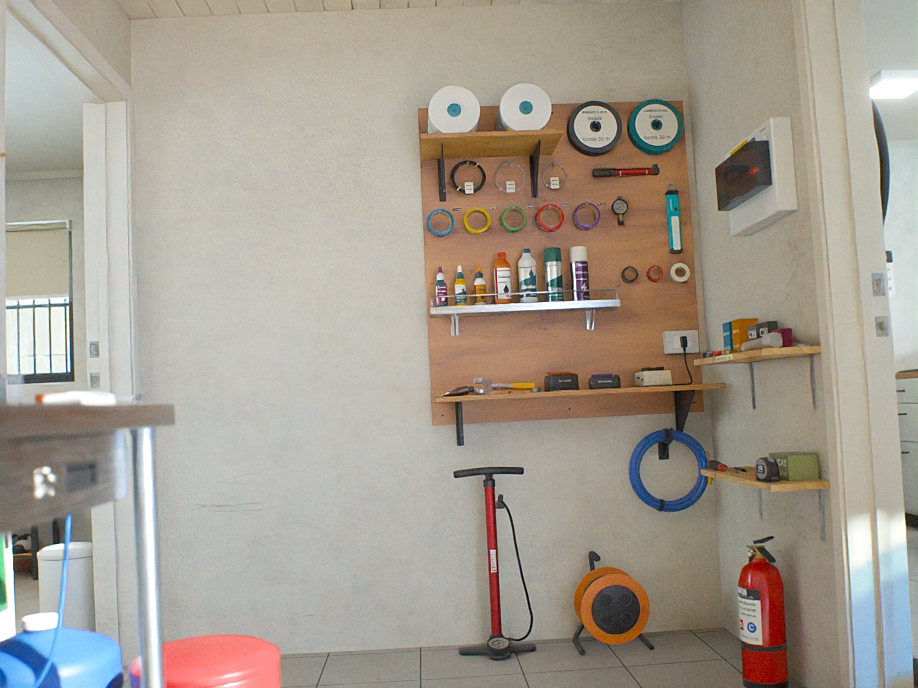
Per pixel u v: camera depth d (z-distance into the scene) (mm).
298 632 3111
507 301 3107
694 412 3214
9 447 1050
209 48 3226
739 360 2594
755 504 2814
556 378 3022
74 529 5099
